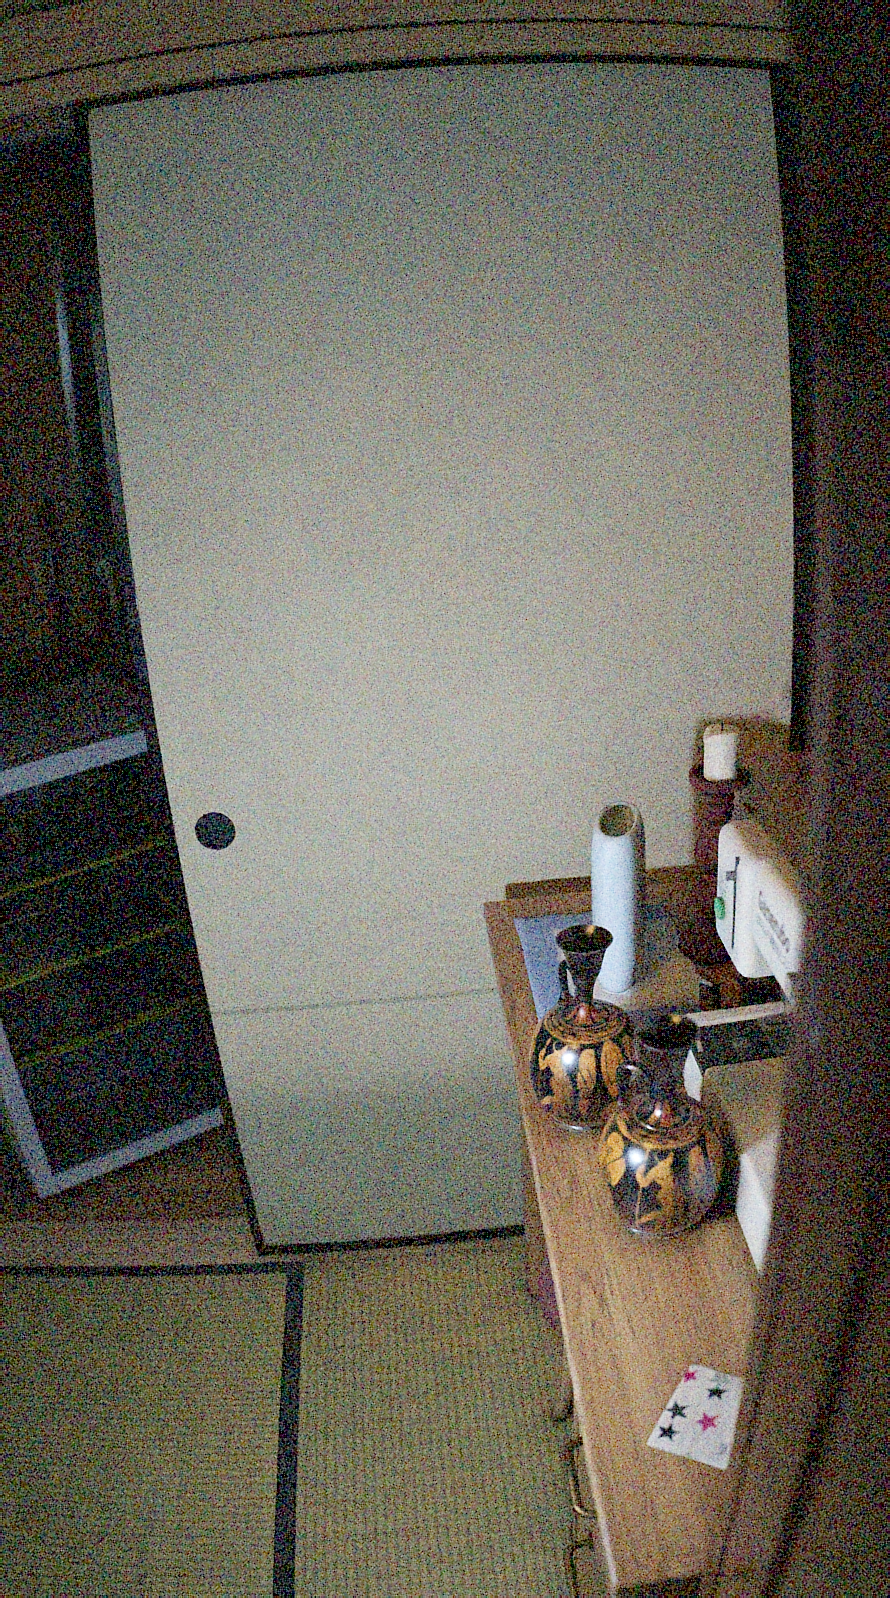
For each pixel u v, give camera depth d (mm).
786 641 1514
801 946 383
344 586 1449
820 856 358
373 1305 1755
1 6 1096
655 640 1503
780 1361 422
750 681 1533
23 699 2124
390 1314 1734
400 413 1369
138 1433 1499
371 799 1563
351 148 1234
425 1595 1227
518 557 1449
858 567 304
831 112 262
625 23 1161
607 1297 871
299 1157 1795
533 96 1219
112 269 1269
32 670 2656
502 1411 1529
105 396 1329
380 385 1353
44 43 1110
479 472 1404
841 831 339
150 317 1298
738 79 1216
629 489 1423
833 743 337
